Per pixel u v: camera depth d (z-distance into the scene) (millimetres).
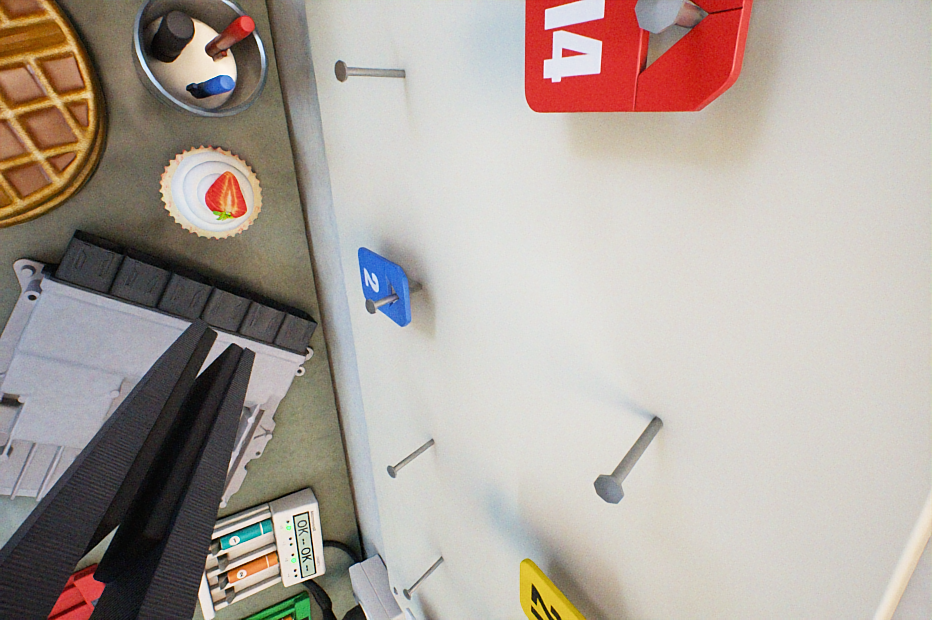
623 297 142
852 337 95
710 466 131
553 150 151
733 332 116
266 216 432
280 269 454
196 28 360
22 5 285
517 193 170
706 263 117
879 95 83
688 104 94
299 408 510
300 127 407
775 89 96
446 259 225
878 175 86
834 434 103
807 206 96
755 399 115
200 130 384
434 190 219
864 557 104
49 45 296
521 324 188
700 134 111
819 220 95
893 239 86
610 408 158
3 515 391
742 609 134
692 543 143
